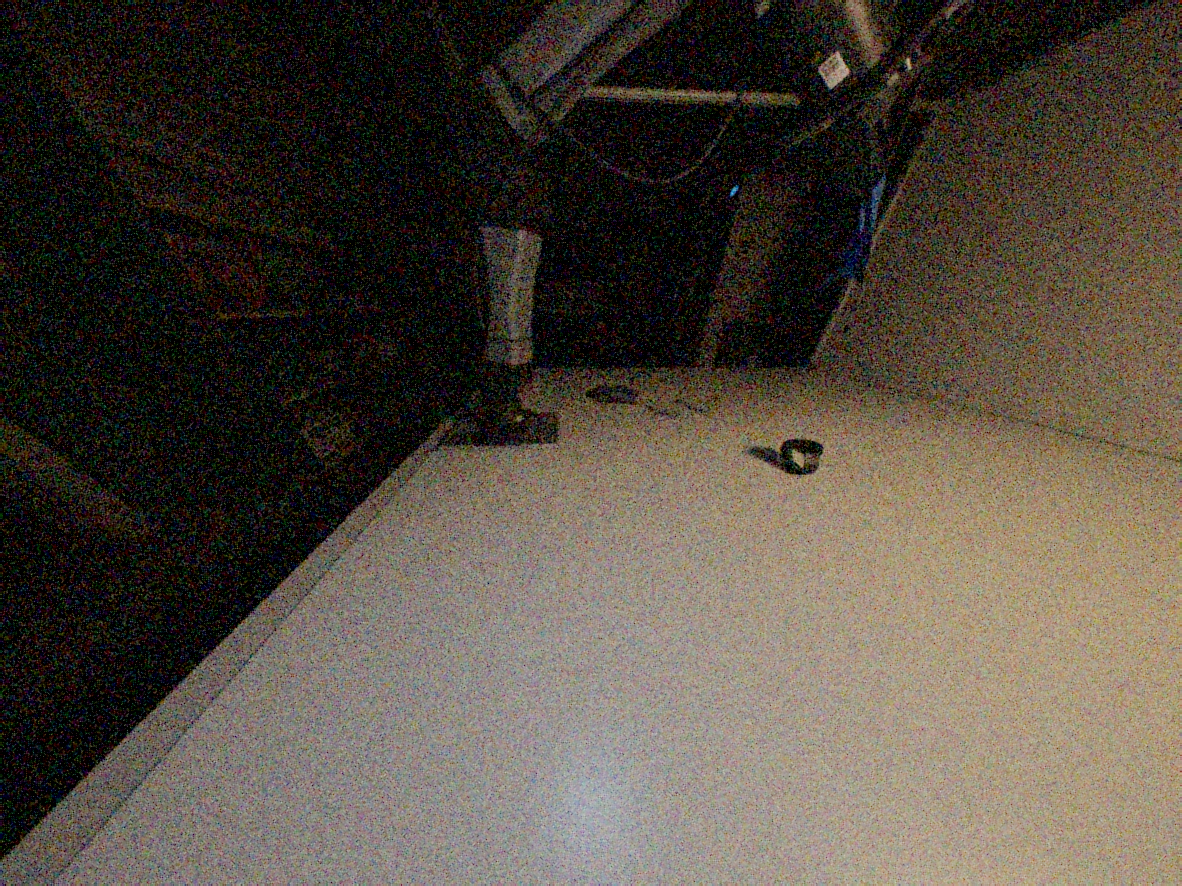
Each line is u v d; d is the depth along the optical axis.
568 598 0.254
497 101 0.289
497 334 0.434
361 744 0.169
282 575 1.020
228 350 1.103
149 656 0.784
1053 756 0.167
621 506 0.371
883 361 0.942
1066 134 0.591
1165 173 0.496
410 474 0.442
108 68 1.137
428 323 3.700
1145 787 0.156
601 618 0.238
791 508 0.370
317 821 0.144
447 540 0.316
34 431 0.946
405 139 3.079
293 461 1.433
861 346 1.010
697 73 2.551
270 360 1.427
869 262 0.976
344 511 1.335
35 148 0.770
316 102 2.146
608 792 0.153
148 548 1.127
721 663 0.209
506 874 0.131
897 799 0.152
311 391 1.441
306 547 1.137
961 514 0.361
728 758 0.165
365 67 2.526
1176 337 0.491
